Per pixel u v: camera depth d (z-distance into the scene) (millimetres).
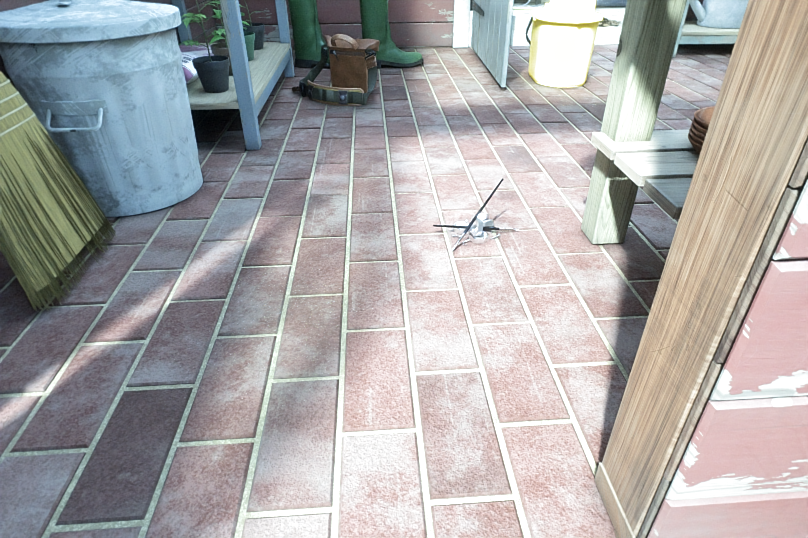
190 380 761
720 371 385
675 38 869
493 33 2238
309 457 650
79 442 670
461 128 1718
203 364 795
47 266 882
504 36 2026
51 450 664
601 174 1022
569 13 1998
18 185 853
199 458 649
